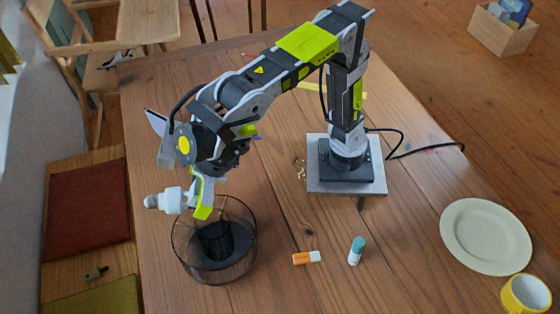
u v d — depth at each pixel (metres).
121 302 1.081
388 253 0.871
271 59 0.579
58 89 1.864
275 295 0.817
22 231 1.155
